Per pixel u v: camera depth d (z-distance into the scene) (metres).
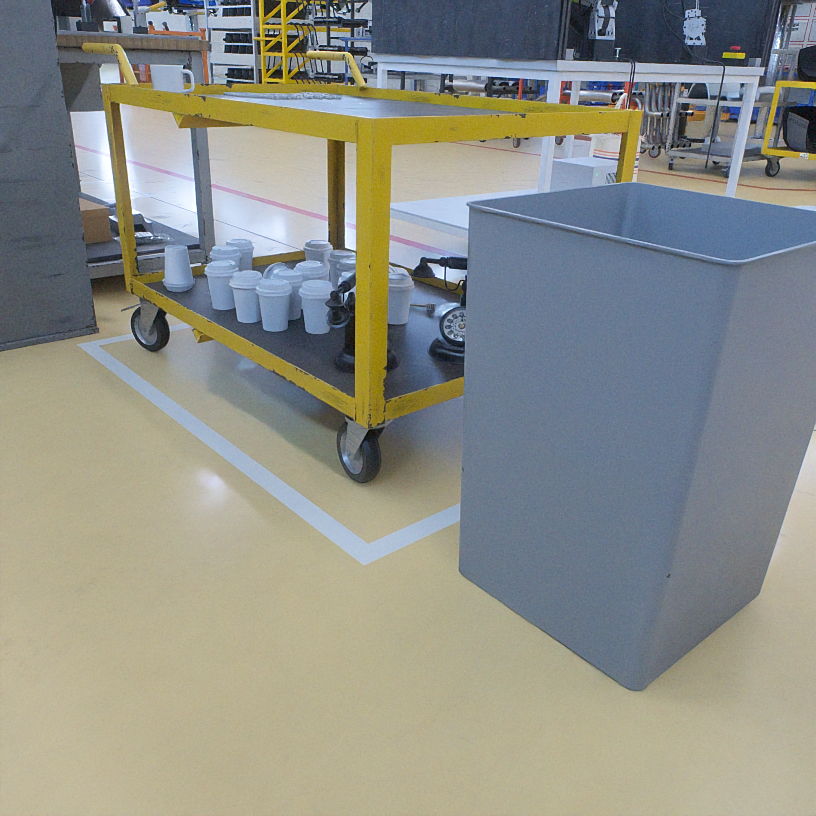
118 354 2.415
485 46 2.895
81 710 1.125
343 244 2.803
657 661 1.190
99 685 1.170
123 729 1.097
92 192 4.993
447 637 1.293
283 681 1.190
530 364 1.161
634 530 1.097
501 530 1.320
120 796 0.999
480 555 1.384
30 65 2.200
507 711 1.151
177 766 1.044
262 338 1.975
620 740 1.109
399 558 1.490
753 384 1.037
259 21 11.272
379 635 1.292
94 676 1.187
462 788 1.027
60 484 1.696
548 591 1.272
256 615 1.327
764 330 0.995
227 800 0.999
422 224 3.455
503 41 2.808
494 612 1.355
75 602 1.341
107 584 1.389
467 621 1.331
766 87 6.679
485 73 2.950
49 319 2.476
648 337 0.990
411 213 3.497
